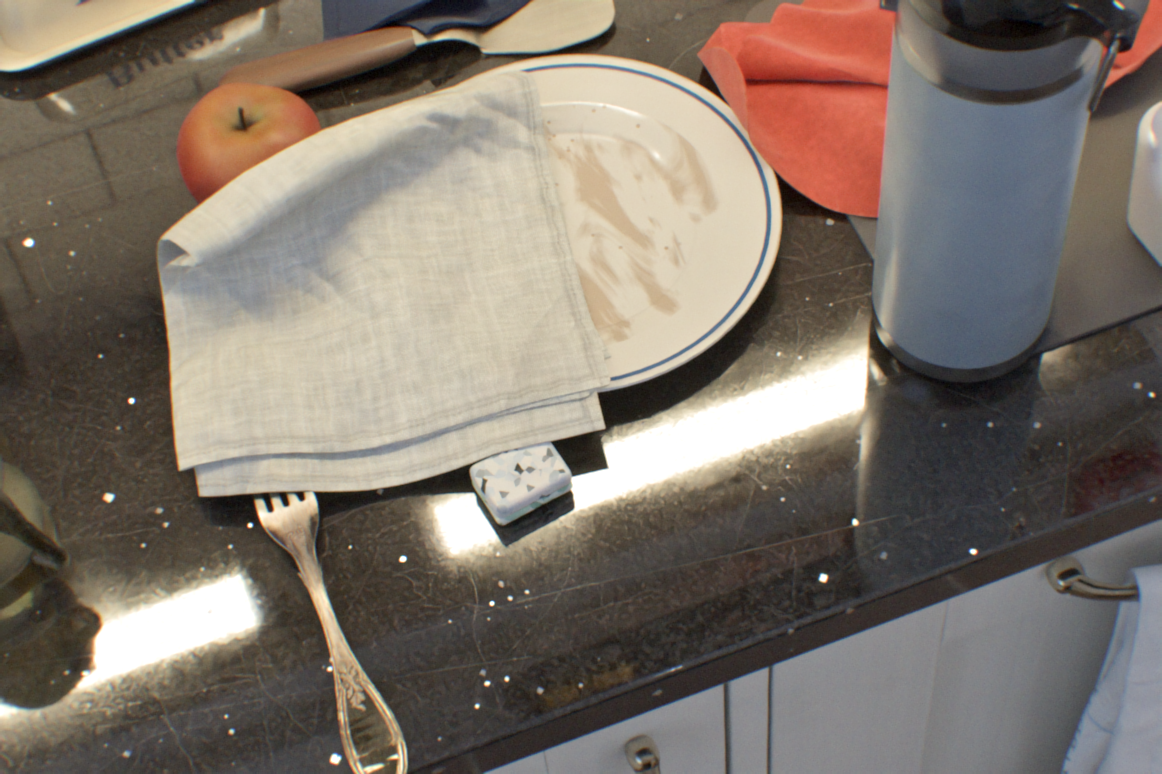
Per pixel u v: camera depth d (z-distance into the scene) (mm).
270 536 997
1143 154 1003
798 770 1150
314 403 1014
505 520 987
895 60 874
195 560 993
